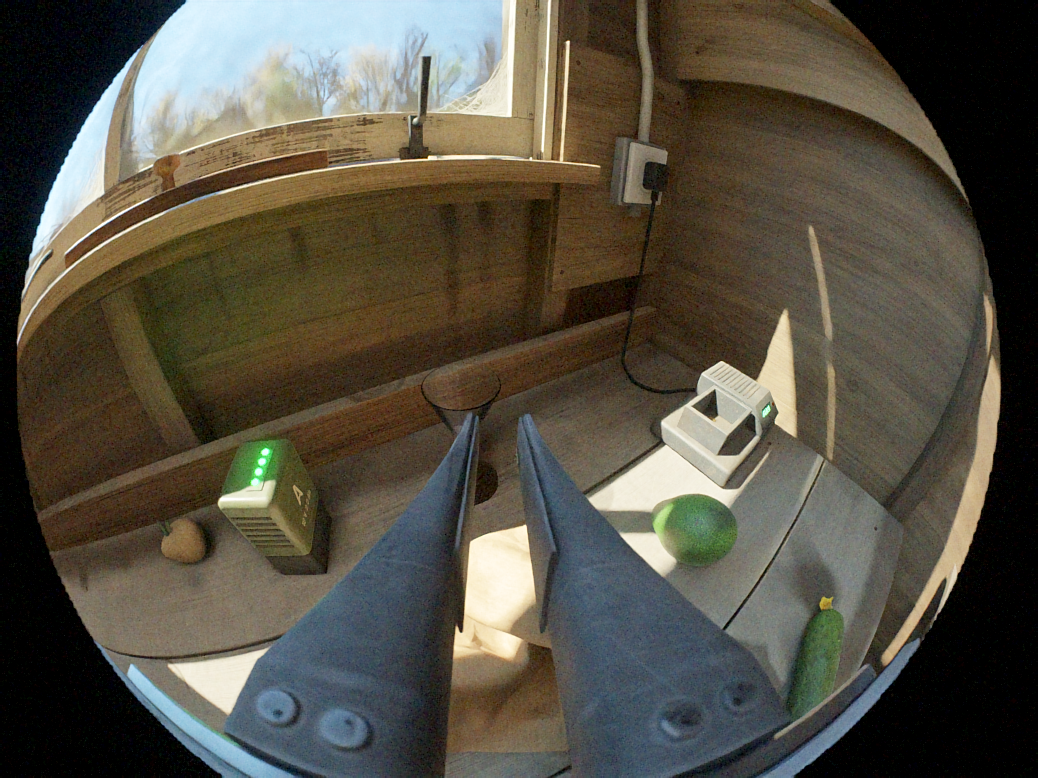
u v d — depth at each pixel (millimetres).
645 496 346
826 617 170
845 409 379
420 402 398
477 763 139
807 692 116
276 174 206
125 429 252
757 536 291
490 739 156
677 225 560
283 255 304
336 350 394
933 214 156
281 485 209
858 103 171
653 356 589
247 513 189
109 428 234
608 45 351
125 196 154
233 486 194
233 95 185
